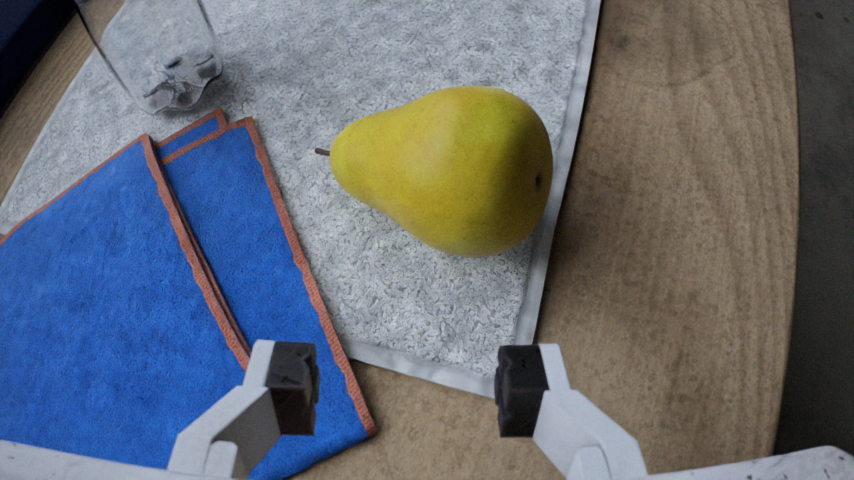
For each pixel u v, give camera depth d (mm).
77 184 278
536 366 133
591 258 244
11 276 257
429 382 227
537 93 279
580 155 266
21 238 264
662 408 213
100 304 244
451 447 215
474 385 222
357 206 261
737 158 258
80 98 316
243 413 117
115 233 257
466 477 210
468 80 286
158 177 269
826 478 91
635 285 236
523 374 131
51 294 249
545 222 249
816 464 95
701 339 223
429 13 311
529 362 134
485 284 239
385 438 219
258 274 245
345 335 235
